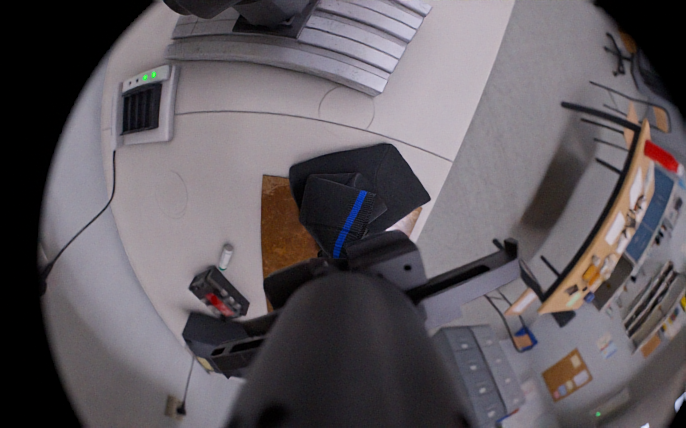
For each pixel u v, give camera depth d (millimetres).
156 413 221
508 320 2801
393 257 79
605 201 1495
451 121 203
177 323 363
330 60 119
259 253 282
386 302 53
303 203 204
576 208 1497
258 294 336
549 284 2391
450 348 2157
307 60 115
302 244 282
